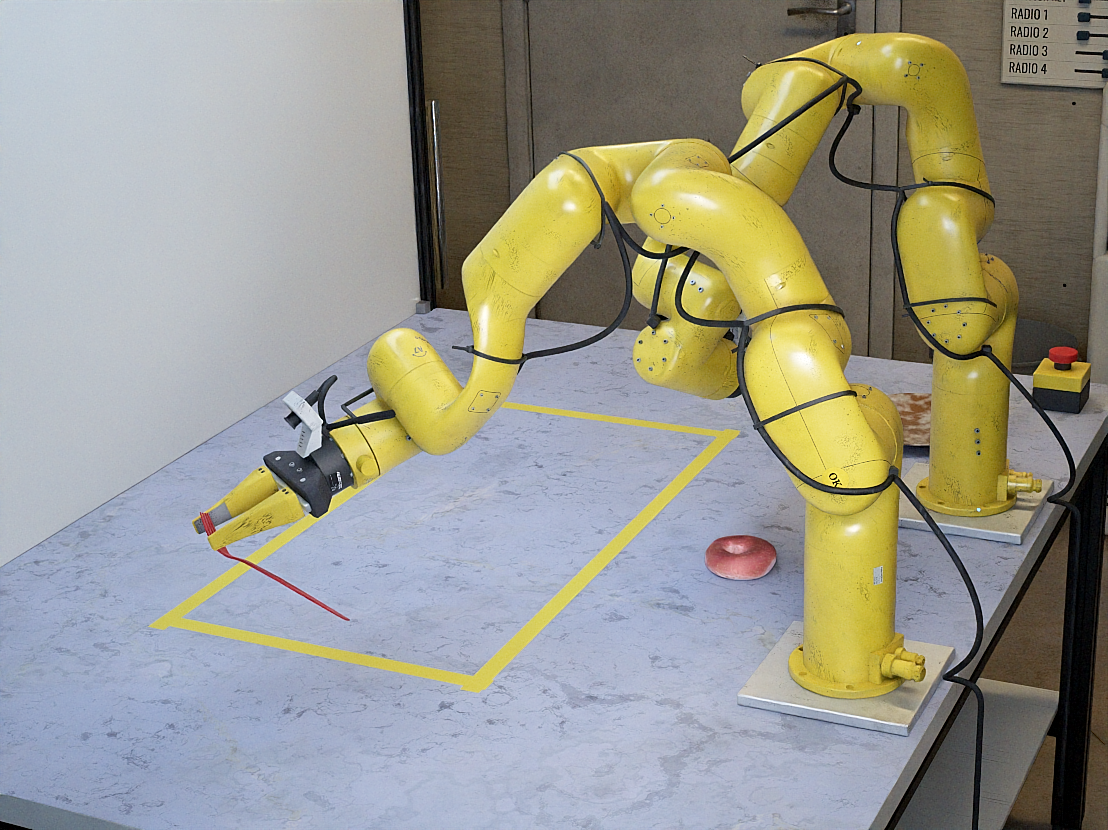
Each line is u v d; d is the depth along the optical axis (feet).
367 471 7.031
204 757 6.688
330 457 7.049
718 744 6.659
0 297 7.946
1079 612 9.987
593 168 6.694
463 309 16.522
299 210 9.869
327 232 10.133
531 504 8.569
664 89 15.168
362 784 6.498
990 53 14.043
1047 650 12.346
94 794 6.490
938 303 7.732
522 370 10.151
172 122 8.836
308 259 10.000
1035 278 14.459
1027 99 14.046
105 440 8.680
